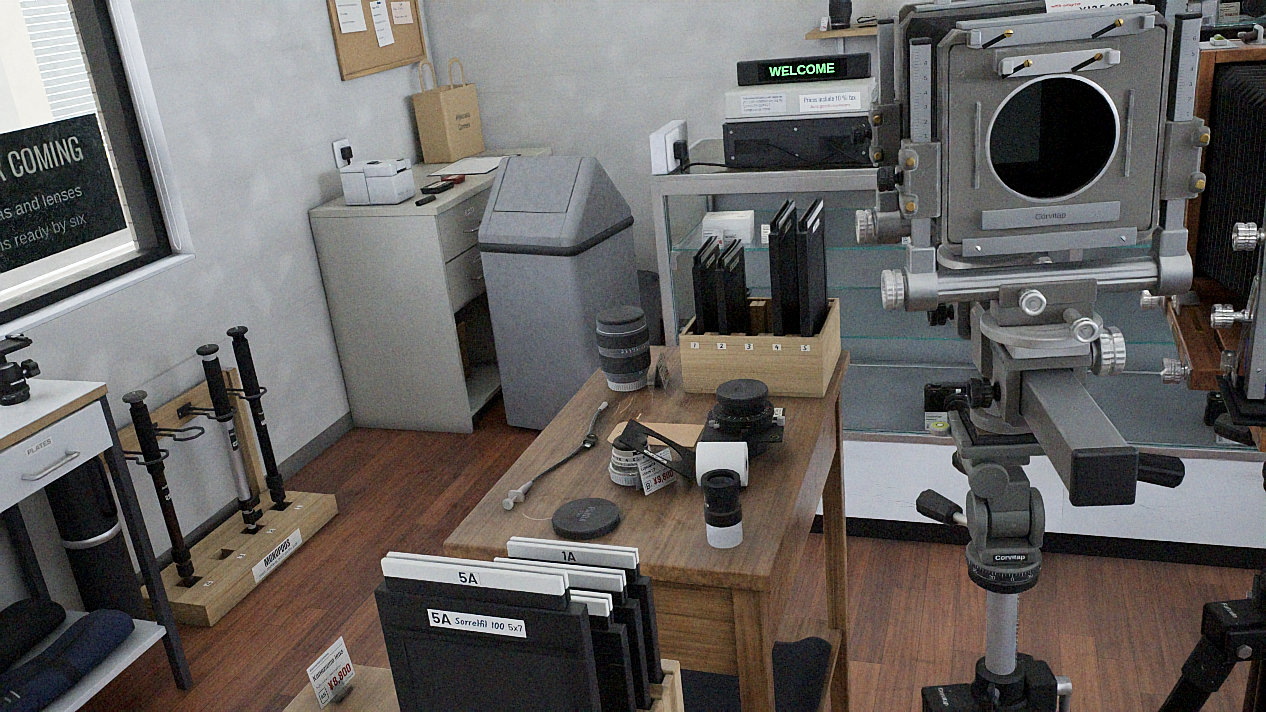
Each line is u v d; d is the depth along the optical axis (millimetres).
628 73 3745
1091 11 697
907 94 905
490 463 3171
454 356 3296
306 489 3136
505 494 1279
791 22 3501
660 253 2439
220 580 2584
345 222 3242
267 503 2945
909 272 776
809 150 2304
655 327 3874
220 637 2459
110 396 2565
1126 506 2307
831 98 2253
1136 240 749
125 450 2518
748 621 1104
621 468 1265
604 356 1520
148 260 2767
